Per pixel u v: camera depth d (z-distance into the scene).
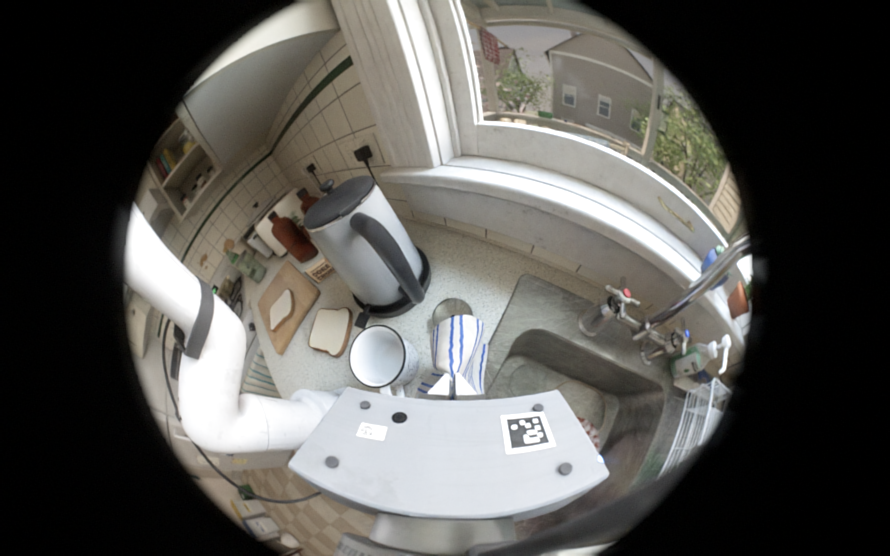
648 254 0.127
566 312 0.268
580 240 0.232
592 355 0.223
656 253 0.116
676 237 0.108
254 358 0.507
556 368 0.346
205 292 0.059
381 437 0.057
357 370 0.220
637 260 0.168
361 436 0.056
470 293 0.332
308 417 0.159
